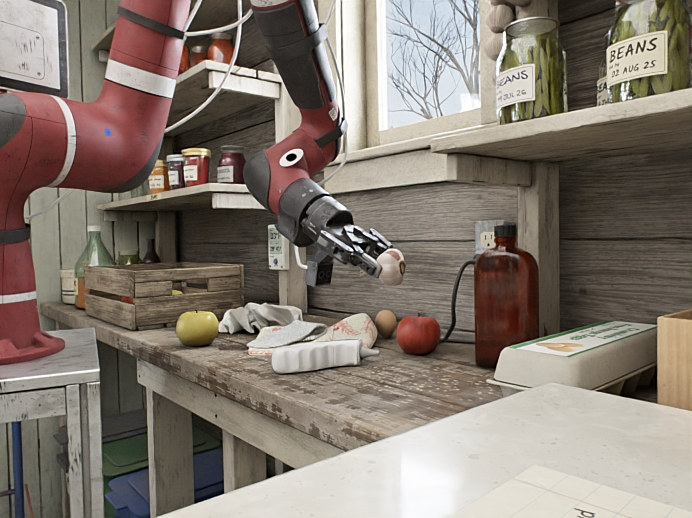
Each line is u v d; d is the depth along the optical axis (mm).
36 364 750
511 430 390
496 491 295
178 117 1750
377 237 910
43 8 867
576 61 892
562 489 296
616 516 267
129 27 838
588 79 878
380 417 605
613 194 853
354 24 1357
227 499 295
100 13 1969
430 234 1144
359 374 796
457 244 1090
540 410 433
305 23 837
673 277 792
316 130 977
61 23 891
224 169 1505
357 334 1015
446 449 358
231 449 907
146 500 1286
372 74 1363
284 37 838
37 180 776
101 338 1298
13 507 1815
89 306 1458
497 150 731
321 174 1437
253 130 1678
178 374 952
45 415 690
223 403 882
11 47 826
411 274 1190
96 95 1964
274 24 823
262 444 792
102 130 825
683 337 478
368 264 806
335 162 1331
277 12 808
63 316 1579
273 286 1623
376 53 1349
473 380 751
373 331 1019
